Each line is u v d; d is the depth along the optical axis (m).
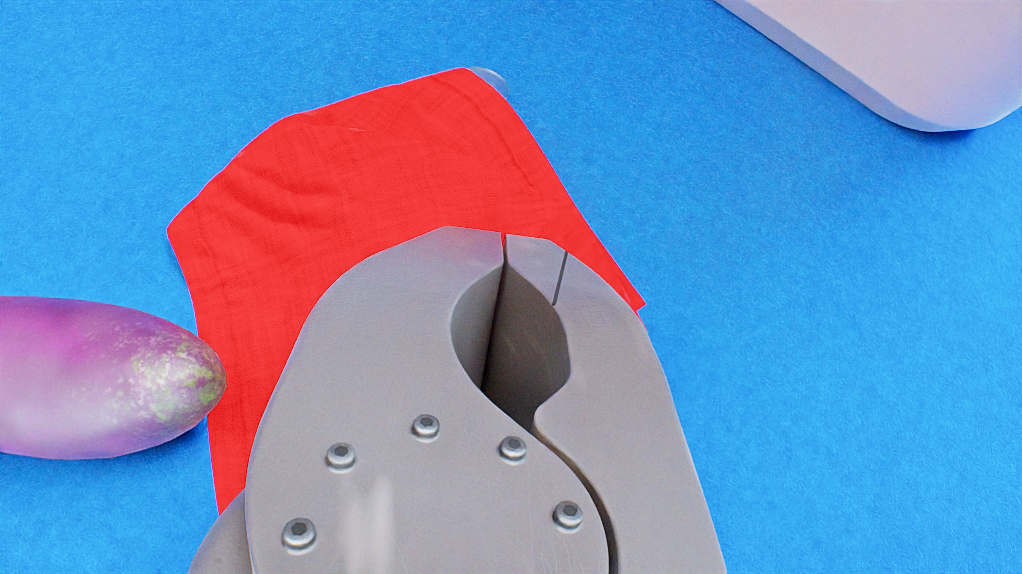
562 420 0.096
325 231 0.211
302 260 0.214
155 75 0.248
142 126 0.239
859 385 0.231
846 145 0.270
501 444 0.088
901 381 0.233
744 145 0.264
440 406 0.094
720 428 0.220
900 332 0.240
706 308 0.236
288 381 0.093
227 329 0.213
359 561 0.071
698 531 0.082
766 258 0.246
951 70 0.231
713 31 0.285
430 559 0.072
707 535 0.082
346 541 0.072
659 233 0.245
